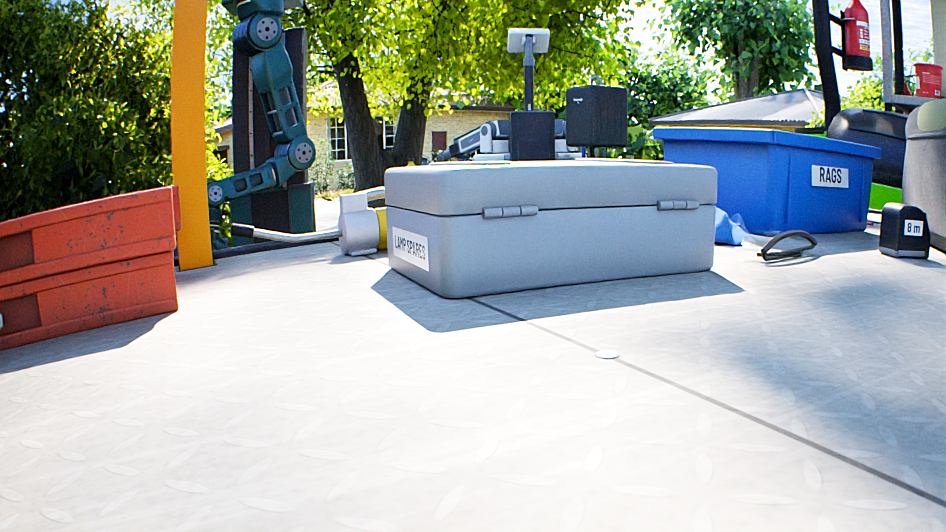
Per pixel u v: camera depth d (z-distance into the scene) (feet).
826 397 1.080
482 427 0.976
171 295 1.755
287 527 0.699
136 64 11.745
